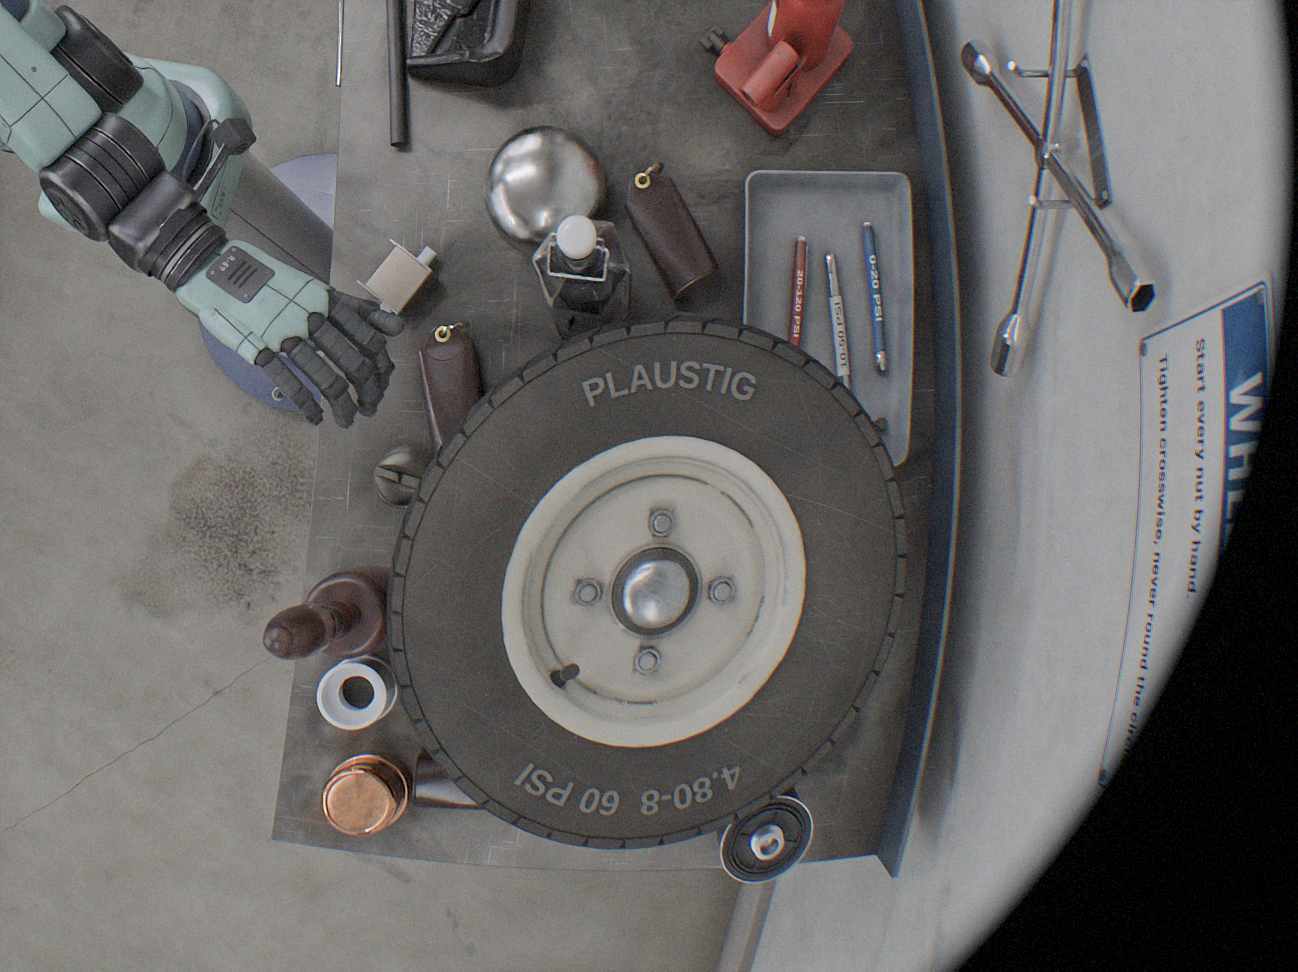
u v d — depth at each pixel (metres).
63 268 2.144
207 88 1.202
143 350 2.006
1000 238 0.635
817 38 0.750
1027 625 0.470
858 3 0.823
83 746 1.776
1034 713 0.413
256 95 2.081
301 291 0.716
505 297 0.903
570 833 0.559
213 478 1.860
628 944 1.218
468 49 0.987
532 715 0.612
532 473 0.667
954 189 0.762
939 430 0.661
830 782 0.612
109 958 1.583
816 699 0.513
